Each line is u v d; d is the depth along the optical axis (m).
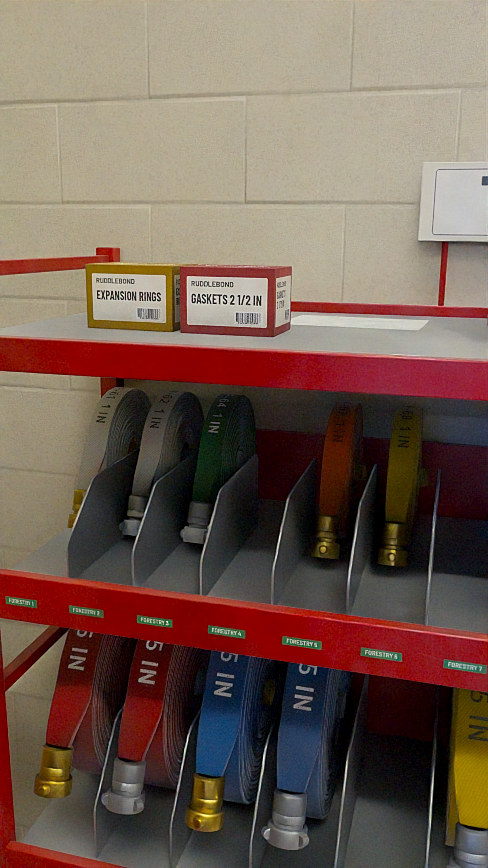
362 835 1.426
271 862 1.362
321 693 1.303
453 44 1.393
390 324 1.332
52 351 1.100
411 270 1.503
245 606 1.118
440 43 1.398
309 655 1.106
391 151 1.463
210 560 1.215
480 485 1.536
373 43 1.427
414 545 1.419
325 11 1.436
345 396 1.596
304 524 1.366
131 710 1.364
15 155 1.663
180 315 1.181
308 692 1.308
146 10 1.522
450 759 1.317
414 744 1.684
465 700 1.255
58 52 1.586
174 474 1.356
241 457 1.496
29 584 1.205
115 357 1.077
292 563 1.282
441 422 1.557
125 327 1.219
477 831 1.162
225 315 1.161
